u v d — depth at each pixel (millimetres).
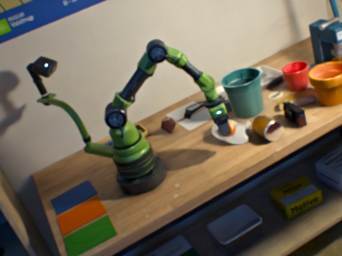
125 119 1469
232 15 2086
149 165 1540
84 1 1778
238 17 2103
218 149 1647
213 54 2112
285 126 1644
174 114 2003
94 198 1610
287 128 1629
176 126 1901
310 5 2254
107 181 1688
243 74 1822
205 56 2097
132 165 1512
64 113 1902
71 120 1925
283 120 1684
